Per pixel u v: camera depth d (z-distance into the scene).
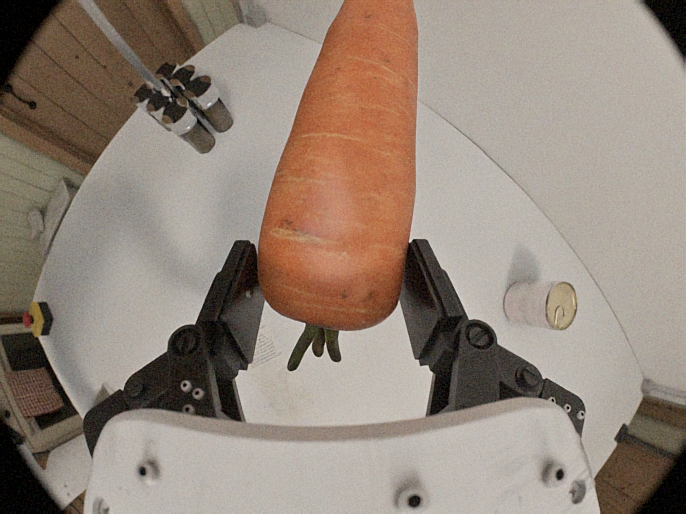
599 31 0.102
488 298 0.378
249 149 0.393
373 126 0.073
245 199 0.382
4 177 0.336
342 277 0.072
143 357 0.341
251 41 0.428
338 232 0.072
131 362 0.338
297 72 0.417
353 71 0.072
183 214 0.375
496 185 0.402
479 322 0.066
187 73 0.288
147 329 0.348
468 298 0.377
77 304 0.342
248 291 0.081
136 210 0.373
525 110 0.272
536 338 0.372
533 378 0.054
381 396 0.354
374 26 0.074
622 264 0.294
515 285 0.369
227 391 0.066
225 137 0.395
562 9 0.115
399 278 0.085
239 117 0.400
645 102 0.112
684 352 0.193
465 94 0.331
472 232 0.390
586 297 0.386
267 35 0.431
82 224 0.363
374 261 0.074
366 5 0.076
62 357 0.320
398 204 0.079
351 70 0.072
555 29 0.143
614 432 0.344
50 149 0.533
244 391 0.346
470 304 0.376
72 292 0.344
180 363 0.050
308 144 0.074
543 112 0.251
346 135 0.072
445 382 0.072
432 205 0.392
